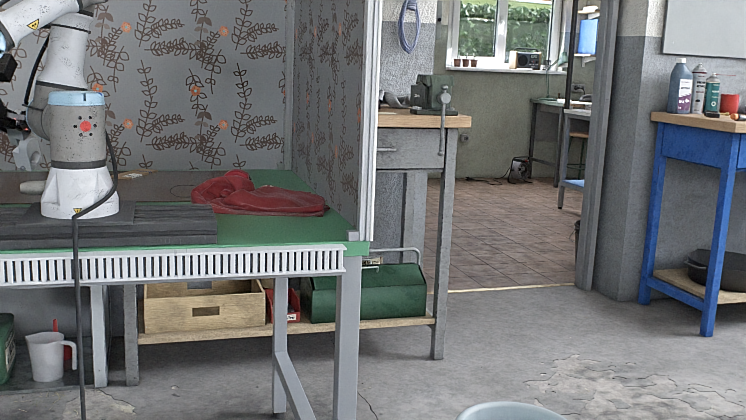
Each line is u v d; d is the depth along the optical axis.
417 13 2.862
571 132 6.815
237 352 2.719
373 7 1.263
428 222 5.023
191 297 2.456
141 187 1.751
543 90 7.046
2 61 1.359
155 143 2.021
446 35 6.650
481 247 4.406
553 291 3.606
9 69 1.367
